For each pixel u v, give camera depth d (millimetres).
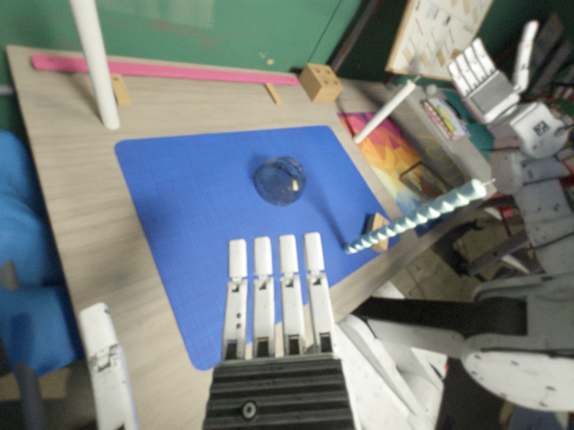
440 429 1219
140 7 419
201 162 416
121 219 322
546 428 1208
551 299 489
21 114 481
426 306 667
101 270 287
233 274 172
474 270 1827
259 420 107
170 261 323
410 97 1044
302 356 131
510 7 986
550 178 520
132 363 262
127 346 266
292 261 173
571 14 1352
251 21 533
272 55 641
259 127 526
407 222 344
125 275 295
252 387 118
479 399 1419
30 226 318
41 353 263
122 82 407
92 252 291
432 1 544
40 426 242
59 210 296
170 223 346
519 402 475
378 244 489
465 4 631
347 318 791
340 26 662
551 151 497
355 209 540
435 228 656
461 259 2012
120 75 411
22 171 360
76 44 423
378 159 685
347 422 105
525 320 491
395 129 825
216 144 448
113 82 399
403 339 690
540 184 525
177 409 261
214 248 358
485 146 1197
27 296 277
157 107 430
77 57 404
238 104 529
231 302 161
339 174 572
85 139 348
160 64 480
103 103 331
